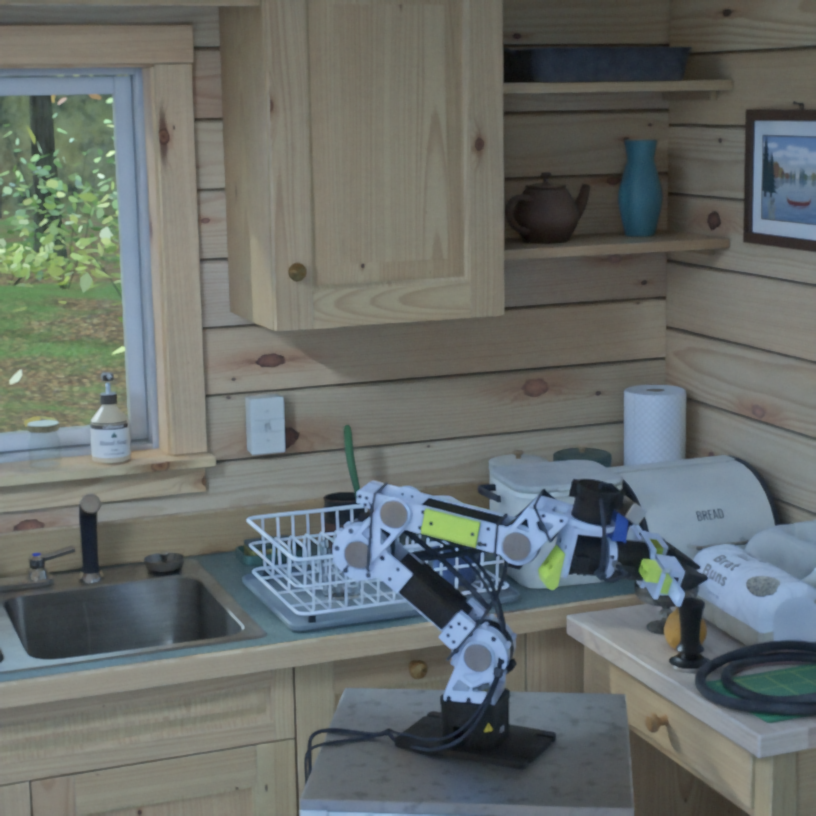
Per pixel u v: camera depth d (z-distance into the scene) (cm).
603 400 362.4
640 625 287.1
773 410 328.1
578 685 304.2
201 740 278.7
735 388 340.6
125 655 272.4
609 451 365.2
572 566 229.5
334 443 340.9
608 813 219.9
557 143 348.0
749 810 248.0
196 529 331.0
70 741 271.0
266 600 297.2
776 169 318.9
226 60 314.5
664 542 238.7
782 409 325.1
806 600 267.5
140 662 269.5
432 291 308.3
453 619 236.9
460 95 304.7
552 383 357.1
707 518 318.7
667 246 332.1
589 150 351.0
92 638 312.8
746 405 337.2
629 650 274.3
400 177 302.3
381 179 301.1
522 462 340.6
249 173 306.1
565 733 245.7
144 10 312.0
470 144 306.2
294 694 284.4
